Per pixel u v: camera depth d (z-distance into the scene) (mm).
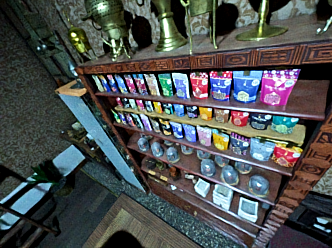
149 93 740
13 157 1900
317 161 436
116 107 1164
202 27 658
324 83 455
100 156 1864
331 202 739
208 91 576
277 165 565
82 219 1923
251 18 551
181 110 814
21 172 1993
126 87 837
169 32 572
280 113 411
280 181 767
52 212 2123
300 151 493
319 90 436
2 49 1668
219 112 689
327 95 412
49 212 2136
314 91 439
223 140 652
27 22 876
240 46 391
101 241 1658
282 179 772
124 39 948
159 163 1421
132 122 1020
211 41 489
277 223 771
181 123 833
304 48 299
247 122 672
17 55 1776
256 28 422
